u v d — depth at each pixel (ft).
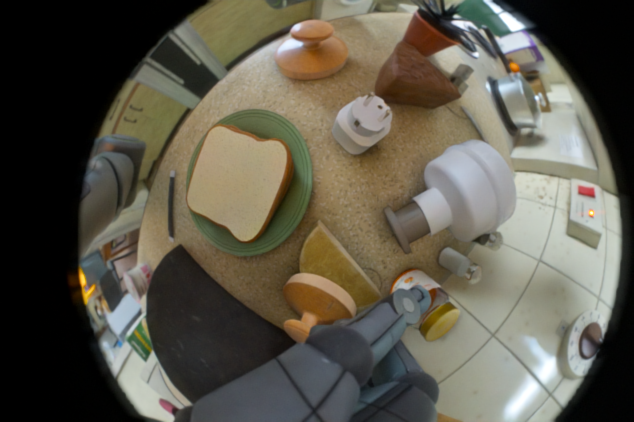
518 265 0.525
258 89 0.379
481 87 0.555
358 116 0.340
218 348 0.356
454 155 0.406
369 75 0.450
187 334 0.275
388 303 0.225
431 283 0.643
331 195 0.601
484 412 0.180
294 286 0.549
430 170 0.496
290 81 0.401
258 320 0.658
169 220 0.414
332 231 0.647
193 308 0.373
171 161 0.347
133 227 1.338
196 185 0.346
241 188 0.402
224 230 0.501
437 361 0.557
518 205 0.698
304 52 0.298
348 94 0.474
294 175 0.506
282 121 0.420
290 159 0.423
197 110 0.312
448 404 0.333
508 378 0.223
